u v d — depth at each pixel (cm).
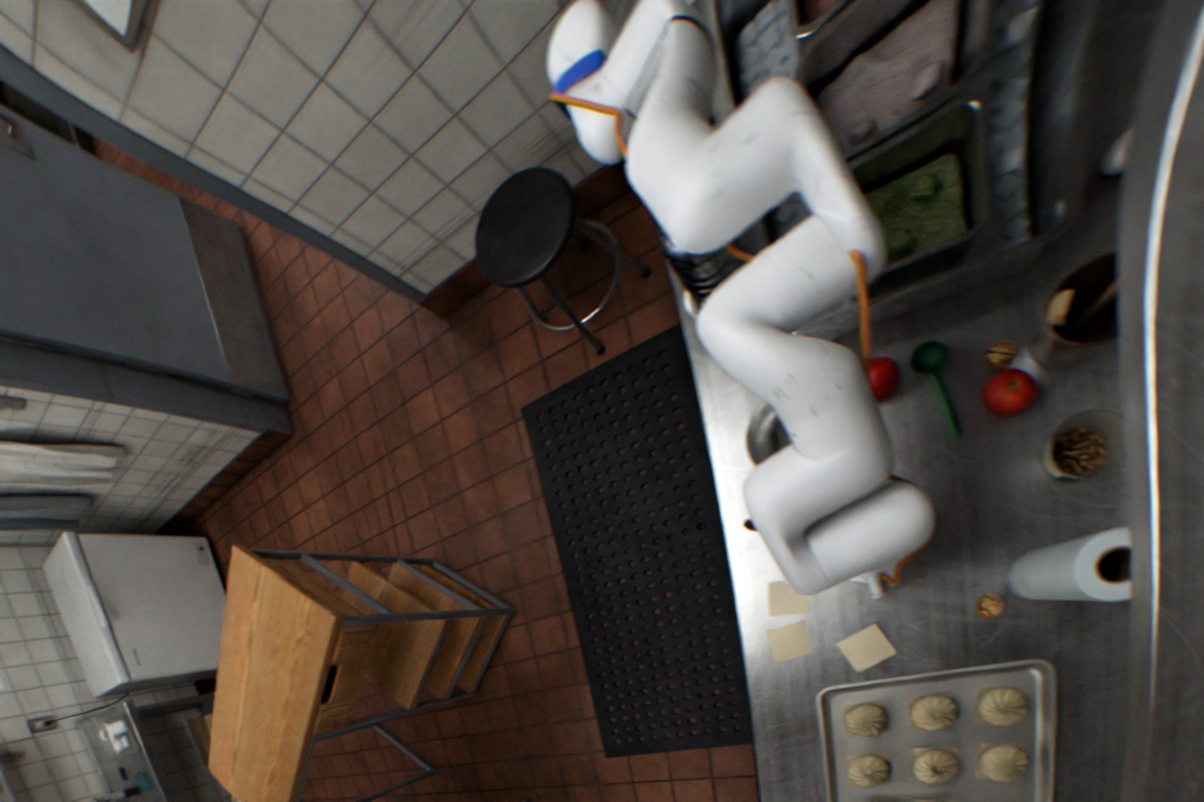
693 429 150.8
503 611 203.0
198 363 196.8
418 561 214.7
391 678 202.1
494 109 100.0
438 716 257.8
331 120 95.8
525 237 115.7
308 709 158.3
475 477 198.6
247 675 170.4
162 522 301.7
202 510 299.3
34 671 279.3
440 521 215.1
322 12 75.7
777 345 41.7
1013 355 56.2
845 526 55.4
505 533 201.0
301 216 121.2
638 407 156.5
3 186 137.5
